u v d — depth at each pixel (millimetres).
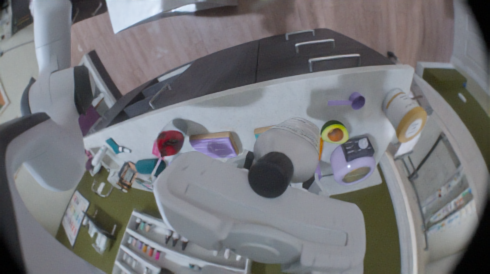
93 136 732
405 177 1066
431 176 1156
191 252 521
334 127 350
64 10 102
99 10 699
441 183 788
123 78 1452
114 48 1181
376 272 191
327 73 312
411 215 706
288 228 92
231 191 115
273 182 106
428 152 1392
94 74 1230
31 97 93
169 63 1282
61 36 131
